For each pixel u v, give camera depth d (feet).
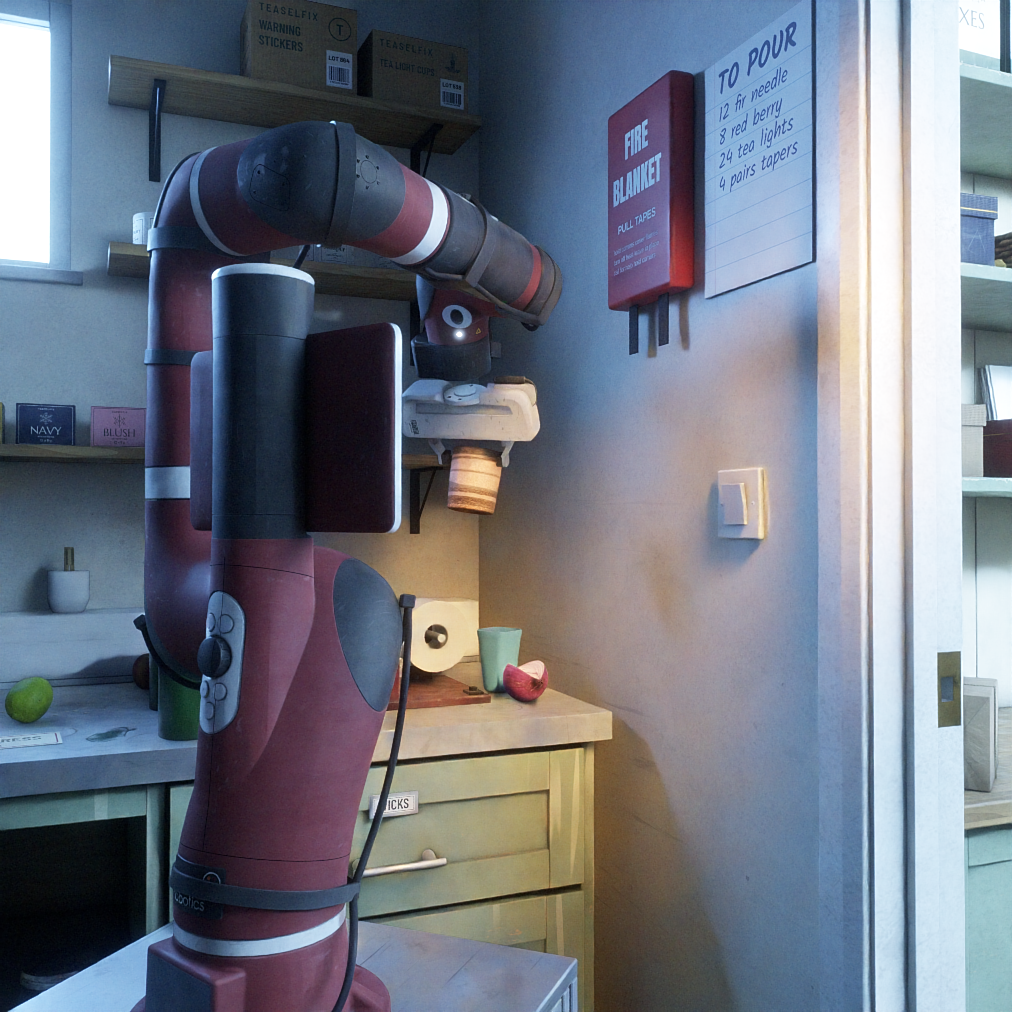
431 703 4.902
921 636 3.430
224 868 2.478
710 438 4.298
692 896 4.406
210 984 2.405
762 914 3.951
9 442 5.744
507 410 4.541
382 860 4.409
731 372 4.161
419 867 4.322
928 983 3.420
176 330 3.137
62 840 5.733
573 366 5.516
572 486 5.519
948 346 3.547
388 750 4.377
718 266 4.224
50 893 5.705
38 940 5.327
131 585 5.983
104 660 5.586
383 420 2.506
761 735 3.962
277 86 5.799
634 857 4.872
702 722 4.342
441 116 6.181
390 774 2.764
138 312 6.019
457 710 4.831
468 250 3.429
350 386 2.566
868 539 3.423
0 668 5.388
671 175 4.363
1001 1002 4.127
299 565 2.623
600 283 5.231
